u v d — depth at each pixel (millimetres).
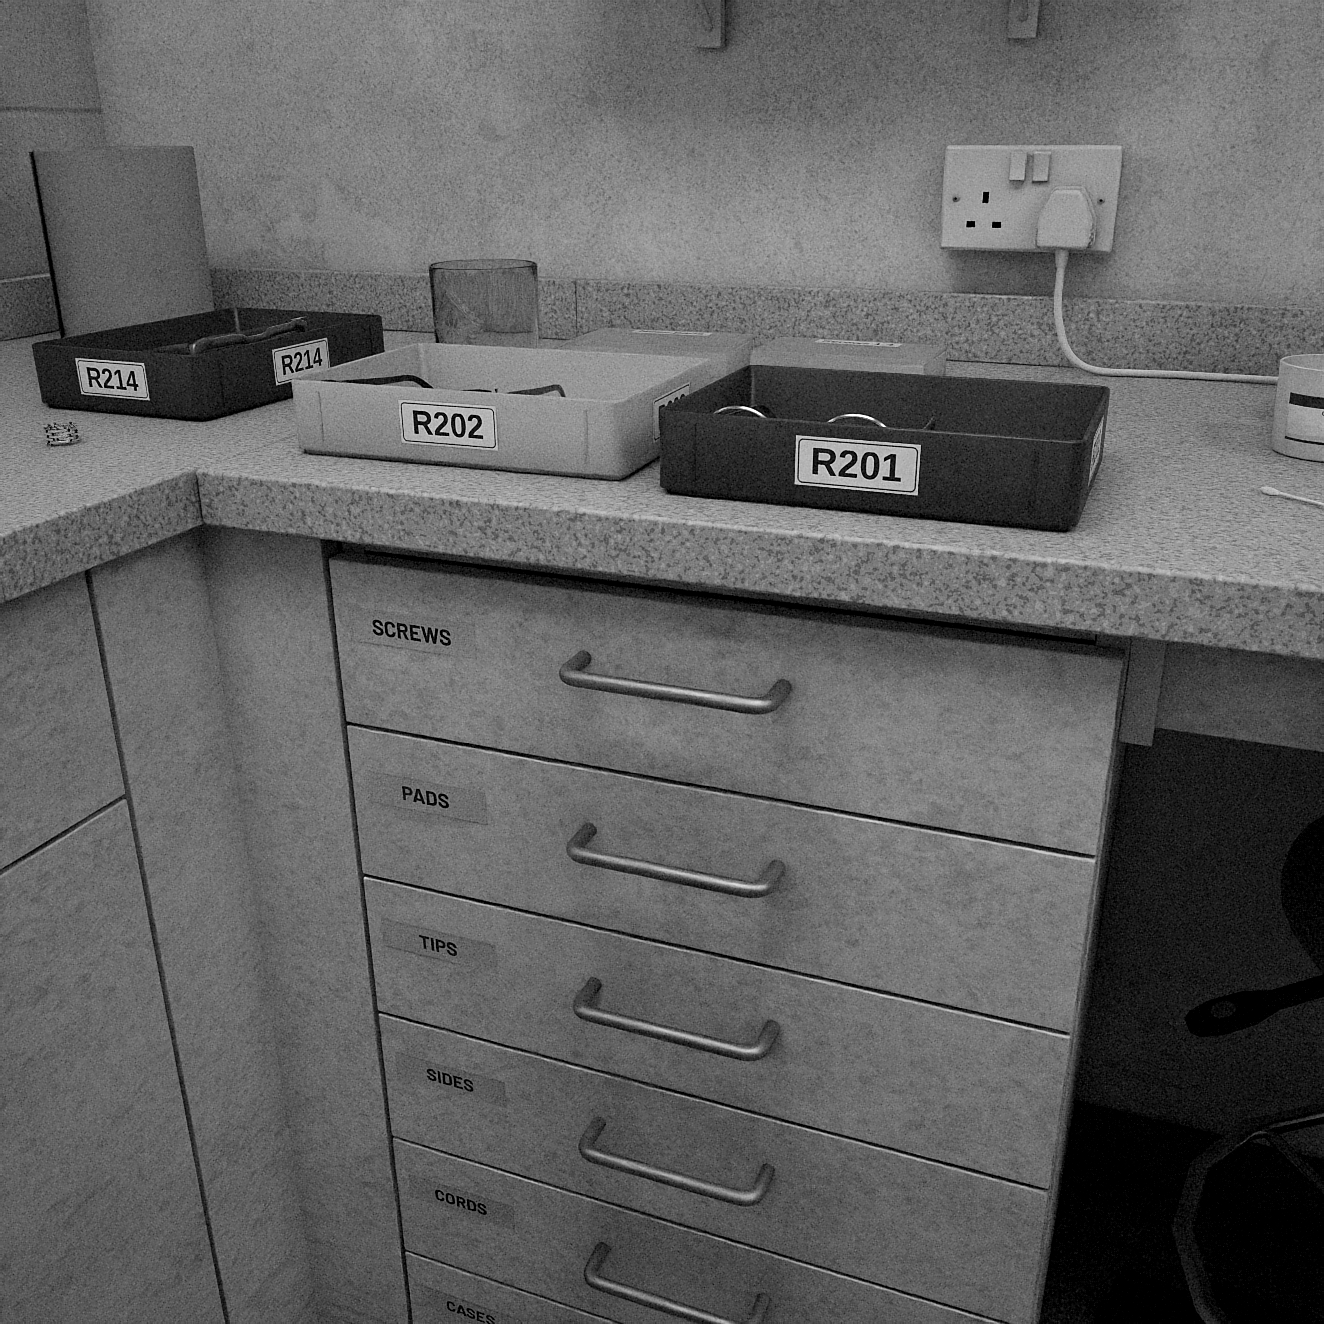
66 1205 856
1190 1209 1081
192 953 941
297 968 1009
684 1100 907
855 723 753
